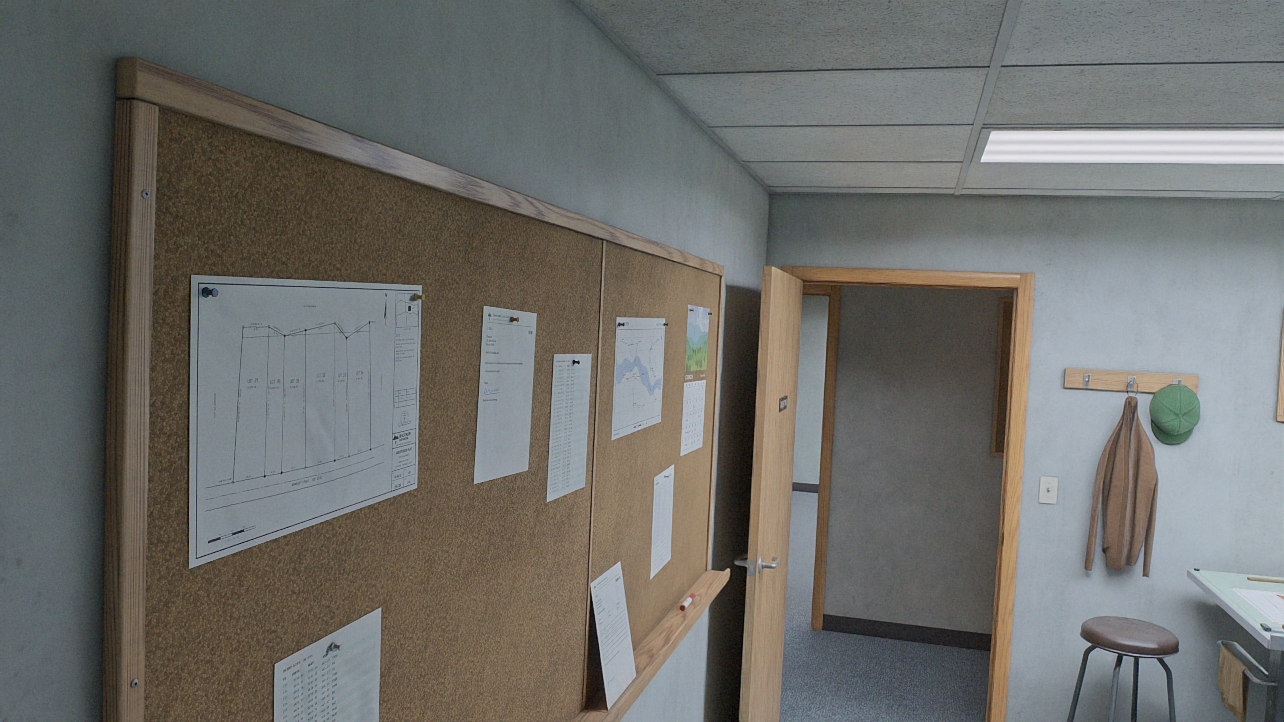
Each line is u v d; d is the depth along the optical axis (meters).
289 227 1.011
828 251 4.208
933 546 5.569
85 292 0.782
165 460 0.857
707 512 3.240
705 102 2.597
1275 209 3.712
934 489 5.561
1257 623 3.032
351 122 1.137
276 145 0.982
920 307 5.560
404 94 1.249
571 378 1.875
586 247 1.919
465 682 1.487
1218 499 3.793
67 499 0.775
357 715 1.188
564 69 1.793
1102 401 3.908
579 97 1.878
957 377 5.511
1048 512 3.976
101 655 0.816
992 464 5.467
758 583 3.425
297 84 1.034
